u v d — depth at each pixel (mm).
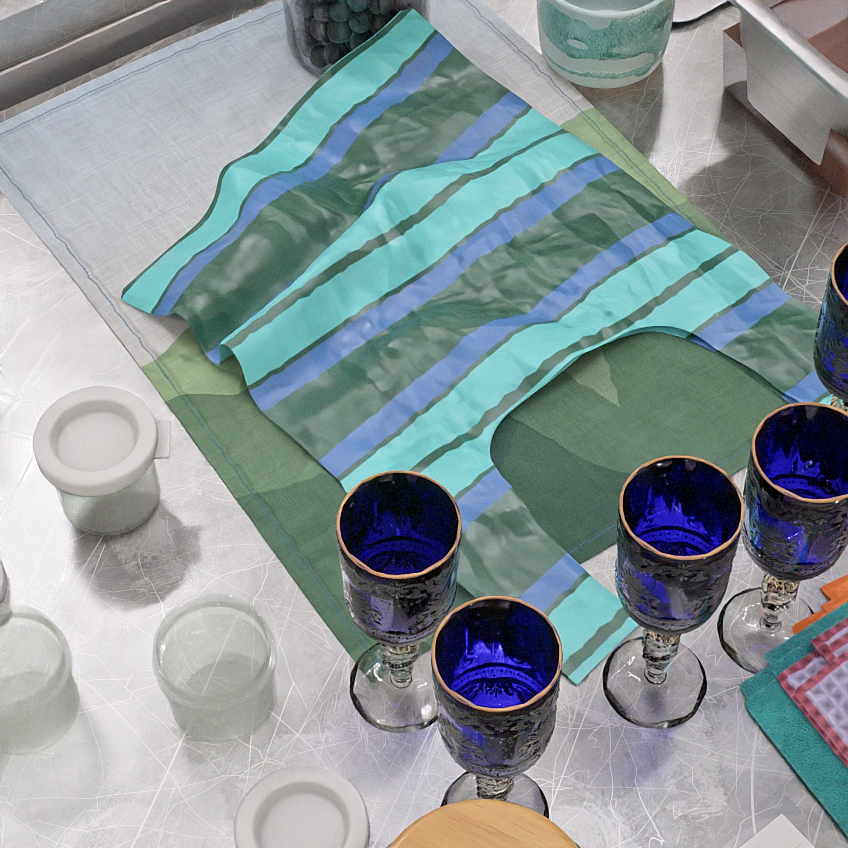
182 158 1162
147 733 932
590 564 984
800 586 974
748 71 1151
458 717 774
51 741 931
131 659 957
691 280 1083
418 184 1111
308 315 1058
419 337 1056
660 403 1044
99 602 977
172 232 1126
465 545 984
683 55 1208
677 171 1148
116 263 1113
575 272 1086
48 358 1073
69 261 1114
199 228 1123
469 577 975
